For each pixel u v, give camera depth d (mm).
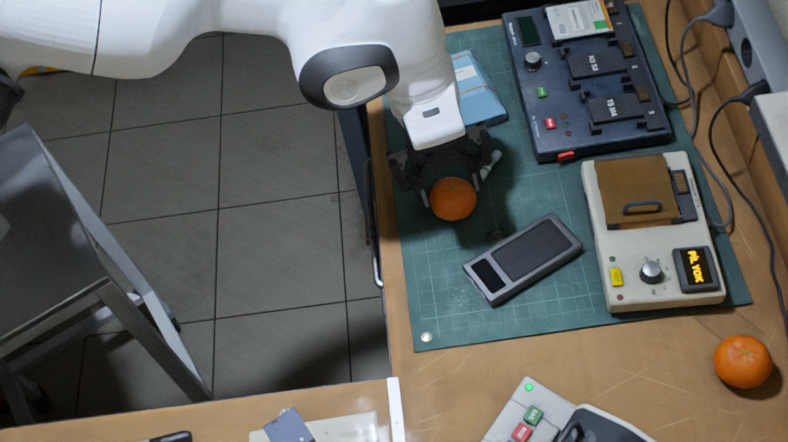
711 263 1030
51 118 2515
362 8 894
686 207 1083
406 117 973
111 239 1719
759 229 1106
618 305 1032
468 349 1058
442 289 1104
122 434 1045
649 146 1189
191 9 882
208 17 939
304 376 1980
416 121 968
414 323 1082
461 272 1114
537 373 1031
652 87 1208
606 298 1050
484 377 1035
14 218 1330
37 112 2534
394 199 1193
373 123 1272
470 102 1211
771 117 651
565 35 1264
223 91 2500
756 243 1095
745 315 1043
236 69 2543
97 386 2022
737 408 982
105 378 2031
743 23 1071
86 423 1058
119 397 2001
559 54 1261
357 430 1016
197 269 2172
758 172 1118
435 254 1134
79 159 2416
